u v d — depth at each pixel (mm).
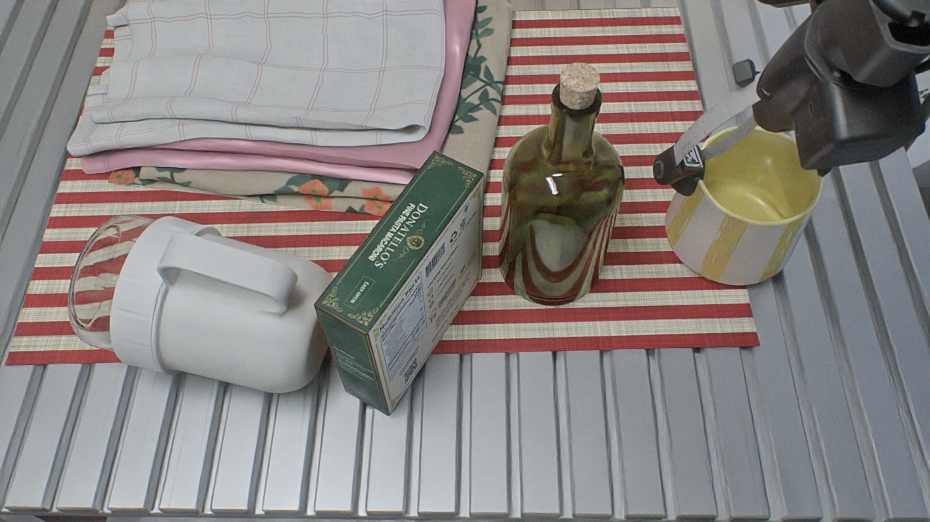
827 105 344
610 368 565
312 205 624
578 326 571
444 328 562
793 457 521
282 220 622
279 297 454
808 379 549
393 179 613
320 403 556
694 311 577
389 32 685
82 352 564
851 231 625
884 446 524
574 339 566
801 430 530
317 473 520
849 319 573
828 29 322
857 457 520
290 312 481
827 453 522
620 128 668
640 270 595
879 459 520
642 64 707
